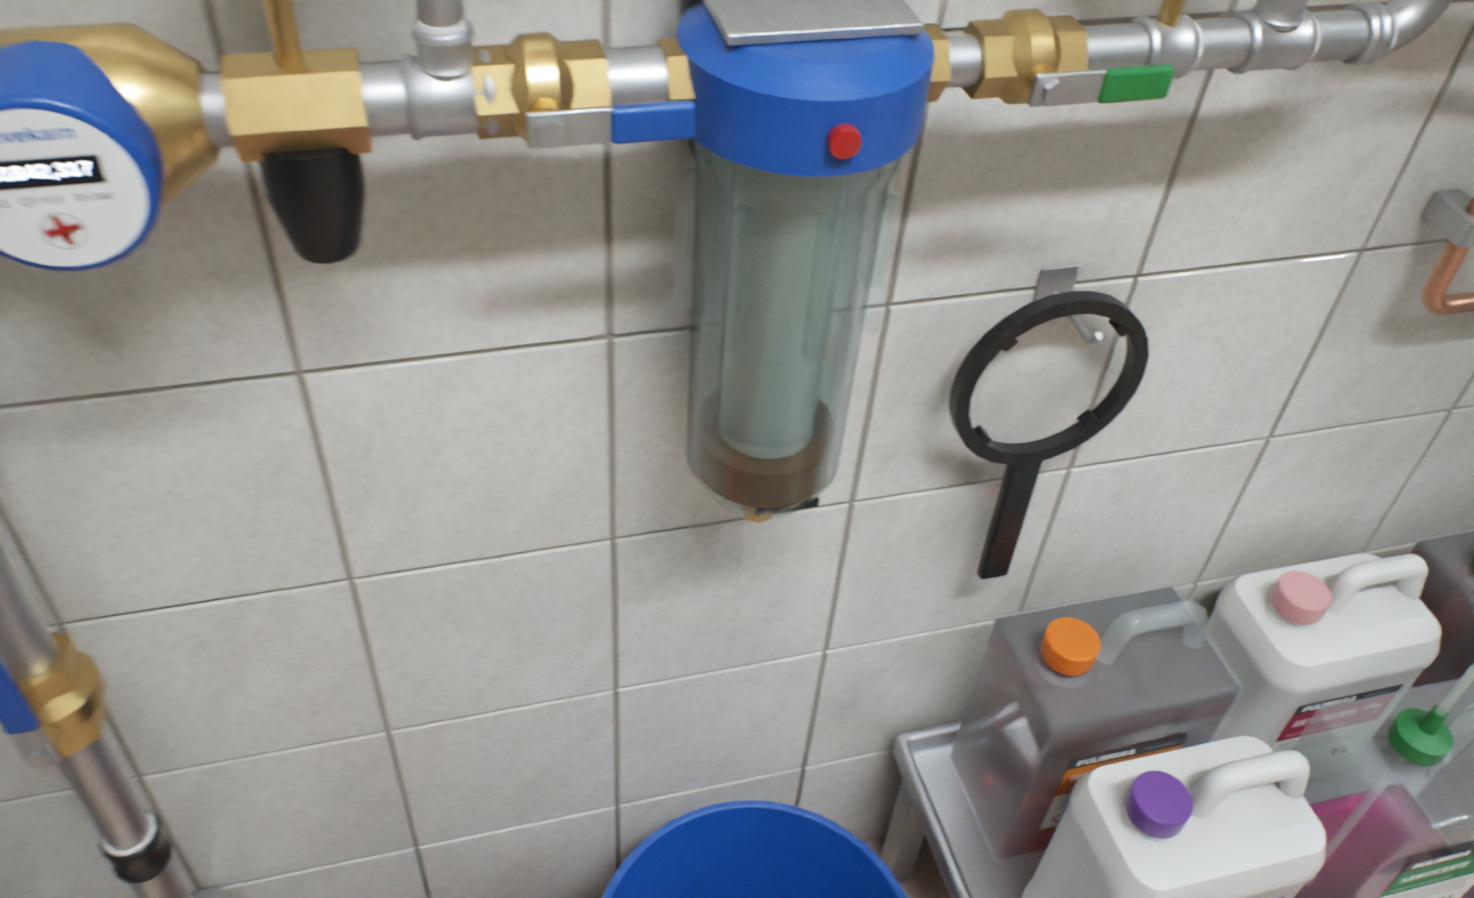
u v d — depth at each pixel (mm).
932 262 828
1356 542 1237
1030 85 626
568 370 809
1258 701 1122
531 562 930
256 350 734
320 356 749
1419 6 681
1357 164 870
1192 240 879
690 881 1204
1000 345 852
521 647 998
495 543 905
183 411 751
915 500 1001
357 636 935
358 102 548
